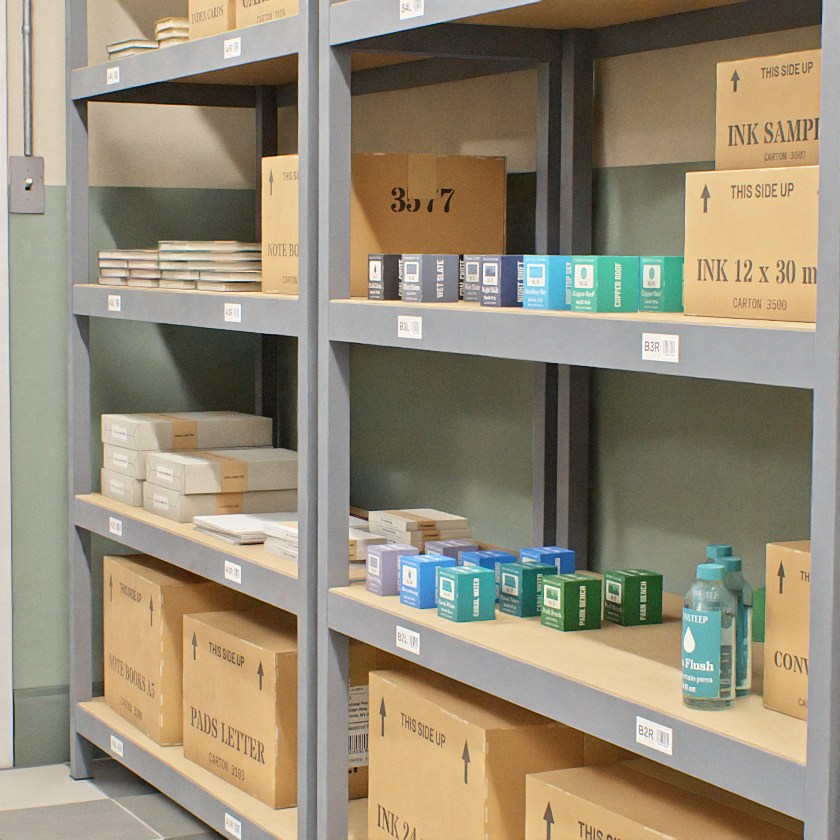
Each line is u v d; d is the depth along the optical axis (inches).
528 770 106.56
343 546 120.04
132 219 171.73
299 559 123.33
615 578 108.74
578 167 124.99
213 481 147.96
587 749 107.80
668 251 119.70
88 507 160.78
